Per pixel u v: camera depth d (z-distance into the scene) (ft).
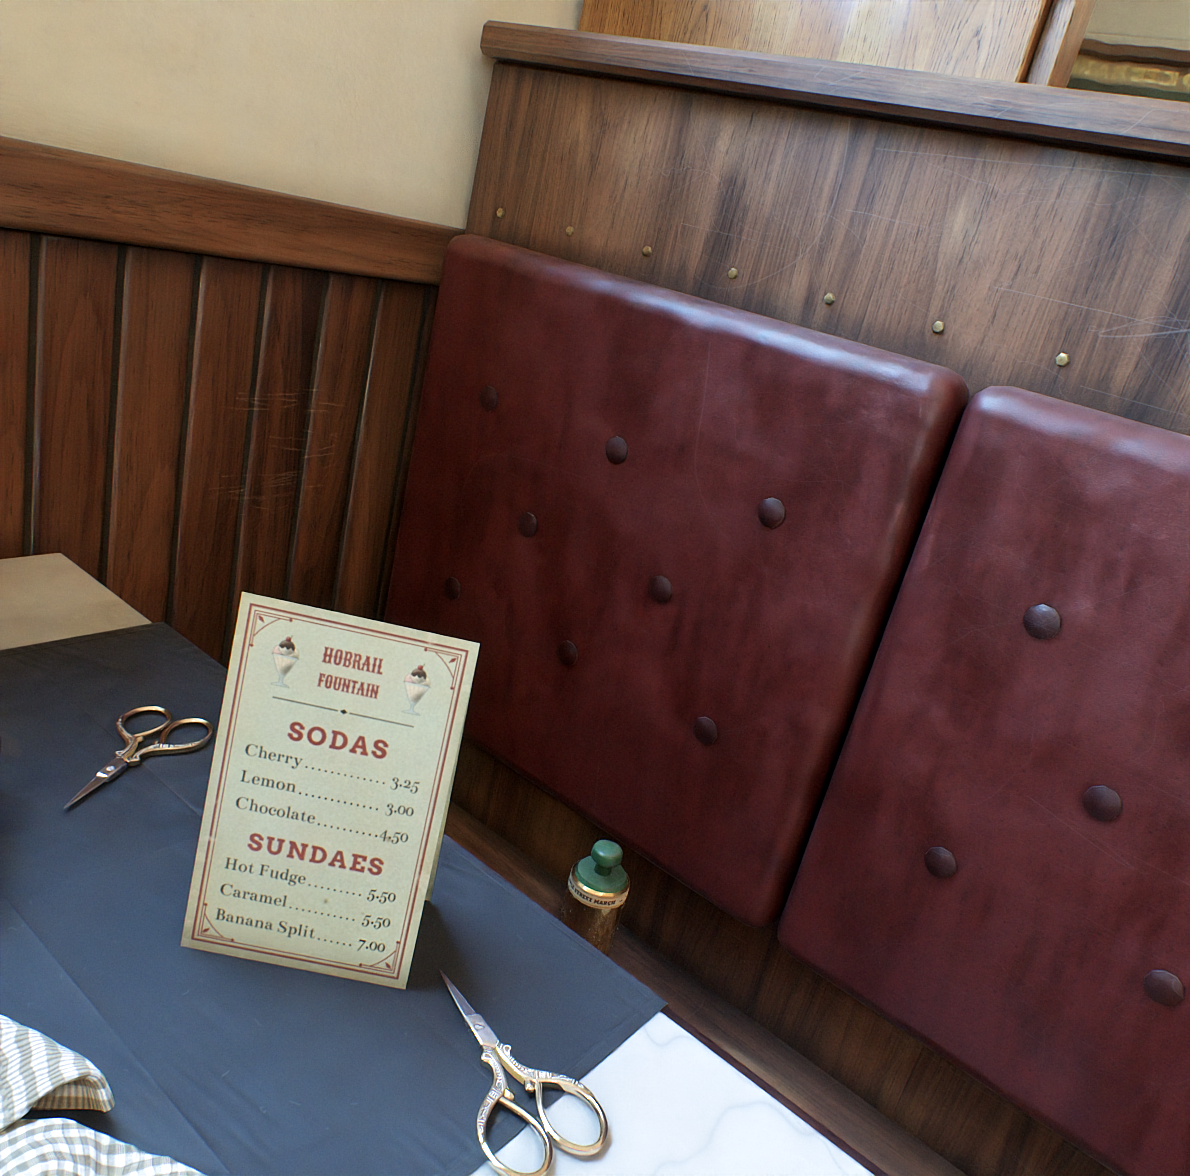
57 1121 1.148
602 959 1.663
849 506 2.411
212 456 2.970
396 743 1.433
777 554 2.549
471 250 3.047
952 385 2.261
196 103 2.545
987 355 2.352
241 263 2.800
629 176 2.883
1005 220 2.285
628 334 2.730
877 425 2.338
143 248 2.572
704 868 2.838
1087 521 2.091
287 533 3.307
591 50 2.804
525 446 3.019
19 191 2.247
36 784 1.744
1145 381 2.160
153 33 2.401
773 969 2.980
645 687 2.873
